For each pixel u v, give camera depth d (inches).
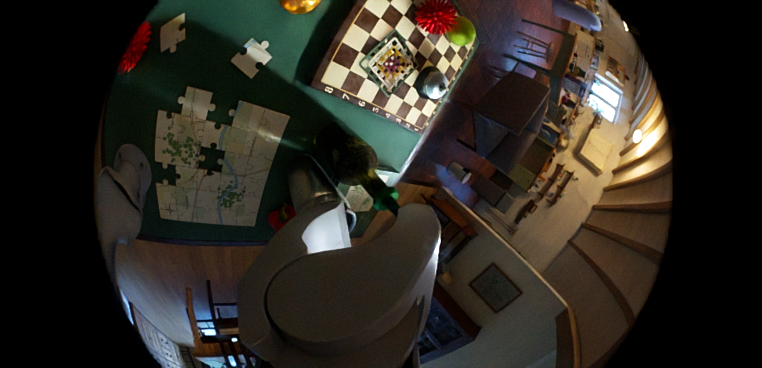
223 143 9.42
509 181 152.29
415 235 3.31
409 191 85.29
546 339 47.31
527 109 44.37
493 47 56.39
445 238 80.42
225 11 4.84
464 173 86.49
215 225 12.12
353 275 2.43
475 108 53.17
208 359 24.85
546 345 45.75
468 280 84.20
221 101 8.04
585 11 34.14
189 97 6.40
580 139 113.85
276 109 10.60
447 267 93.40
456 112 69.05
